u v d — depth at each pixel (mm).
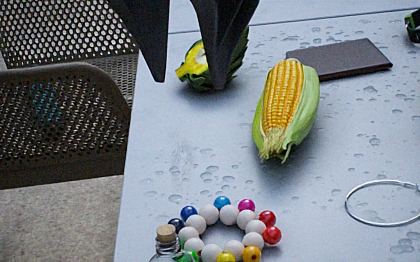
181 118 1127
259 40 1318
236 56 1163
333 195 941
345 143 1034
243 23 725
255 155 1029
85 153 1669
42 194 2449
